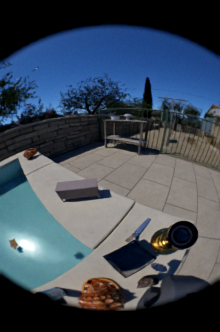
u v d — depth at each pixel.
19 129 1.015
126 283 0.069
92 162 1.660
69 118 1.763
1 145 0.833
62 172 0.512
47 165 0.586
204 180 1.151
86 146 2.486
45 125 1.418
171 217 0.263
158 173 1.363
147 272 0.099
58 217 0.262
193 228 0.145
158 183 1.162
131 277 0.089
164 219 0.260
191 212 0.706
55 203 0.316
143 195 0.987
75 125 2.000
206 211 0.662
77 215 0.280
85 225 0.249
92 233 0.225
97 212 0.298
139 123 4.897
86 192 0.320
